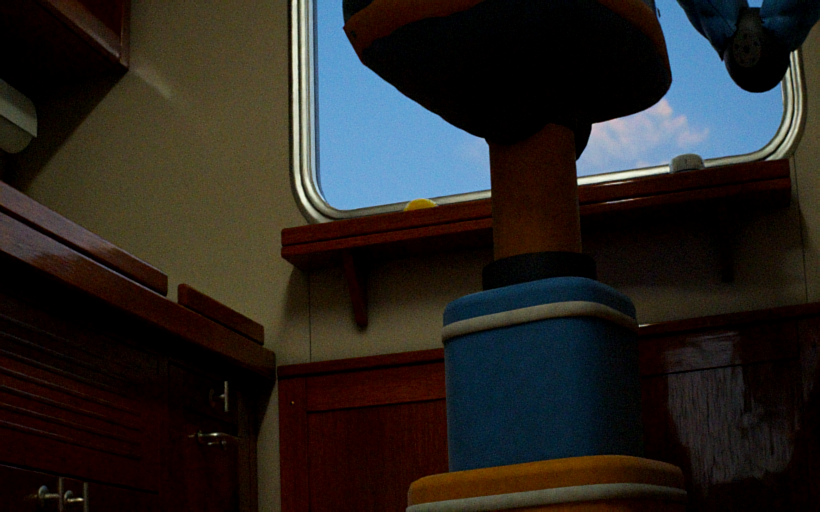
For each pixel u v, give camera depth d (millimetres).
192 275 2338
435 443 2145
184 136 2394
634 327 1326
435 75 1327
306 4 2367
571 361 1227
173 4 2453
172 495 1889
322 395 2213
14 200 1449
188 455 1966
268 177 2327
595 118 1453
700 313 2060
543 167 1327
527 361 1244
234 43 2397
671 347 2054
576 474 1164
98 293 1636
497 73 1317
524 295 1256
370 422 2185
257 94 2363
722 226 2005
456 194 2213
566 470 1167
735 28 1548
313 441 2208
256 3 2398
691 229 2088
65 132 2477
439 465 2137
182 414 1951
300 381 2229
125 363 1777
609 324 1266
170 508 1880
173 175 2386
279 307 2276
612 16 1259
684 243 2087
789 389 1990
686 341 2048
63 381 1604
